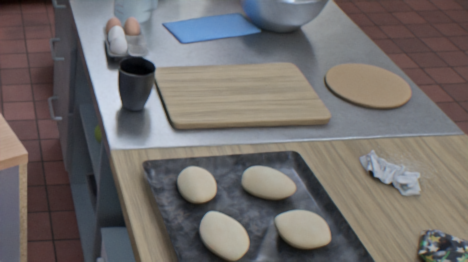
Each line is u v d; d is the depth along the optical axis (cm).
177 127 151.3
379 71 168.1
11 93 327.9
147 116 155.8
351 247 120.6
